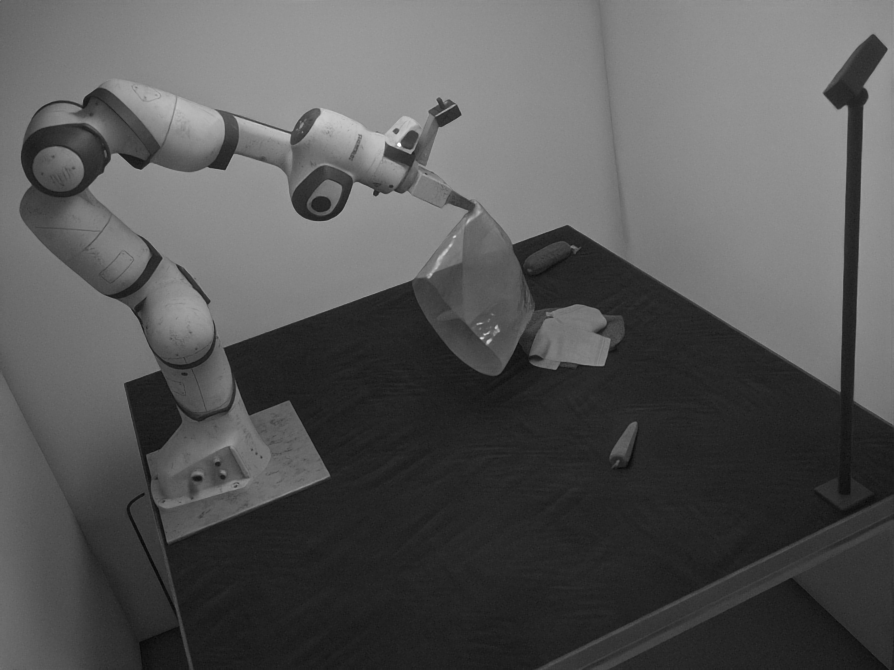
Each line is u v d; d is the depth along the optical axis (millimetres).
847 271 1227
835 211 1777
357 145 1499
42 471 2244
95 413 2320
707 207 2194
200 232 2224
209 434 1672
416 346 2049
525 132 2418
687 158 2203
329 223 2331
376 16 2160
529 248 2363
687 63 2069
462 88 2307
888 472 1454
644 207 2485
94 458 2369
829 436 1551
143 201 2147
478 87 2321
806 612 2320
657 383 1767
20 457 2085
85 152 1351
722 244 2188
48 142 1328
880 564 2033
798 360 2060
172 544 1623
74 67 1981
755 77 1864
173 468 1681
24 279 2126
